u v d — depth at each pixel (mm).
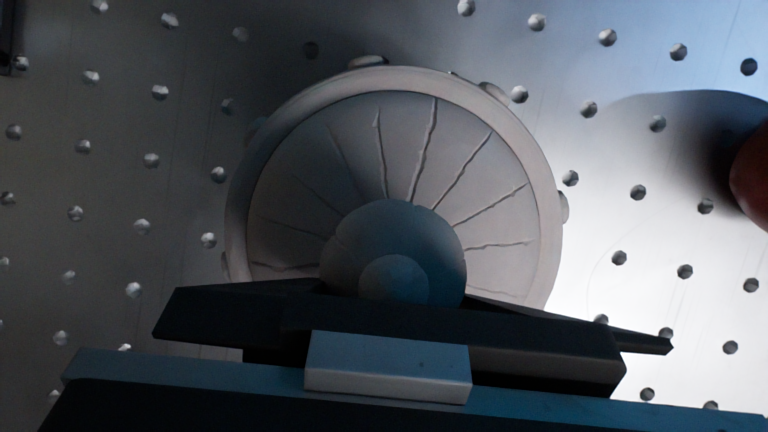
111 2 343
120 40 346
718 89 345
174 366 67
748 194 309
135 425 60
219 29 344
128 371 66
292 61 347
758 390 378
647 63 343
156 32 345
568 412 69
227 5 342
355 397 67
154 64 348
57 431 58
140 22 344
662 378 378
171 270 371
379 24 342
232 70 348
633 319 371
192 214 364
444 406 67
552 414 68
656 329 372
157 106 353
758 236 360
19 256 371
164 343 380
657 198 357
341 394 67
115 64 349
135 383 64
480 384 75
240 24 343
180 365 68
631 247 363
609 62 343
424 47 344
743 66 354
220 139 356
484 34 342
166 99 352
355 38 344
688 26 339
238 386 66
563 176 368
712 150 351
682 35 340
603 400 71
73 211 373
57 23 345
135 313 376
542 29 342
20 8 344
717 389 379
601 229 361
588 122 350
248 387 66
